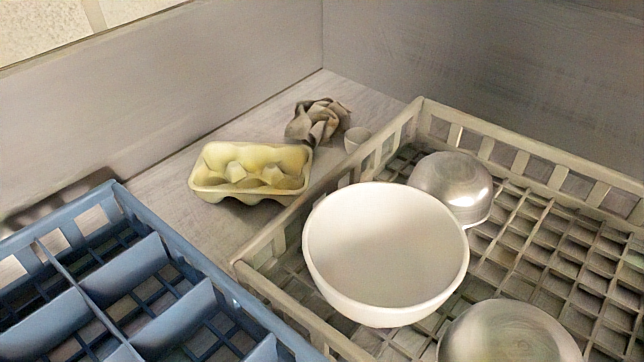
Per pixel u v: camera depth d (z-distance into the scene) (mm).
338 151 872
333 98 1013
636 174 743
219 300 600
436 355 552
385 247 637
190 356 557
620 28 646
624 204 763
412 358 553
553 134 802
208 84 857
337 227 622
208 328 592
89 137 717
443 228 583
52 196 715
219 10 798
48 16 618
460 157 742
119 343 582
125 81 721
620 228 714
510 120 845
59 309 546
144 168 831
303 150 795
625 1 653
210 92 870
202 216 747
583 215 745
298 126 877
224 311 602
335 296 483
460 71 860
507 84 810
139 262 615
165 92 790
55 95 646
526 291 637
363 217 636
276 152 793
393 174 805
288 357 541
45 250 589
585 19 670
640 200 670
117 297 614
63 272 563
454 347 510
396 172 809
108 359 482
